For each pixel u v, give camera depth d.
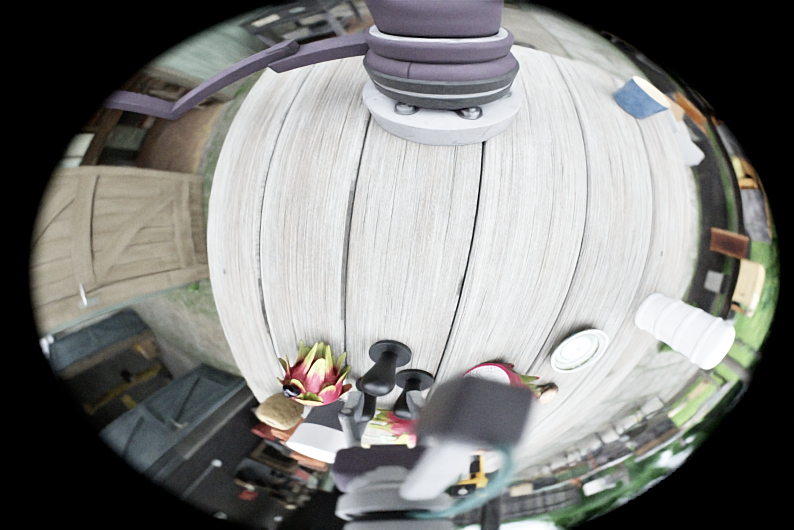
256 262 0.273
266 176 0.240
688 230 0.156
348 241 0.253
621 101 0.105
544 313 0.236
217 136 0.964
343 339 0.289
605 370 0.245
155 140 1.036
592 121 0.150
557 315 0.235
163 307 1.601
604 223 0.194
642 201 0.171
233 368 1.589
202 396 1.135
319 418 0.269
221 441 0.864
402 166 0.213
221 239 0.274
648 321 0.182
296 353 0.311
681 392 0.955
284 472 0.968
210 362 1.675
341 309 0.273
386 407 0.322
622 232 0.191
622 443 0.860
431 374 0.282
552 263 0.219
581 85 0.122
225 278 0.293
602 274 0.211
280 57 0.070
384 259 0.245
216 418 1.034
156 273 0.791
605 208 0.188
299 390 0.215
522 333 0.247
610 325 0.225
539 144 0.181
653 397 1.045
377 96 0.150
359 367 0.298
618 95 0.098
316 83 0.183
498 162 0.197
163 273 0.833
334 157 0.219
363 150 0.215
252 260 0.274
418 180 0.216
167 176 0.741
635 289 0.205
